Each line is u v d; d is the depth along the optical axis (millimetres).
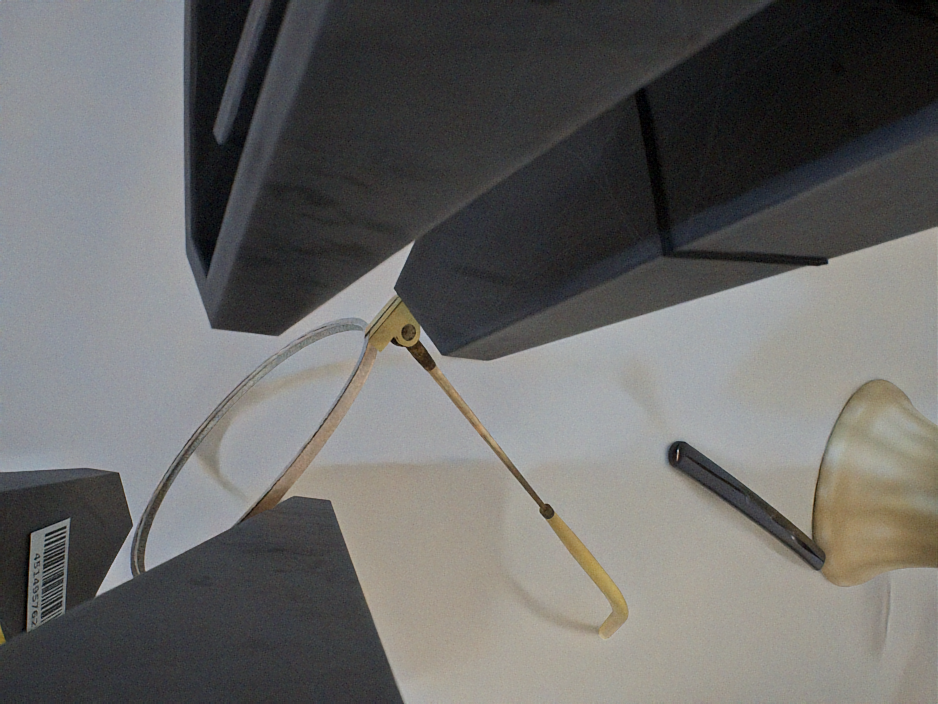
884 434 250
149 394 117
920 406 304
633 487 191
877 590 298
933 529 233
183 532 123
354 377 92
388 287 142
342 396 90
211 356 123
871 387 263
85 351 110
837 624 277
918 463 240
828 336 246
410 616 153
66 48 104
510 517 166
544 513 126
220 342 123
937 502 232
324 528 76
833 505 248
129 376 115
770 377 226
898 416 255
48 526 81
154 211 115
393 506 147
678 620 210
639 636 200
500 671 170
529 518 170
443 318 62
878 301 268
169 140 115
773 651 248
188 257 56
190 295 120
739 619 231
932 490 234
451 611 159
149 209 114
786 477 238
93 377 112
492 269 58
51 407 108
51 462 109
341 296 136
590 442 180
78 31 104
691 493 207
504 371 161
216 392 124
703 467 200
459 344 60
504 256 57
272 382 130
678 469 197
